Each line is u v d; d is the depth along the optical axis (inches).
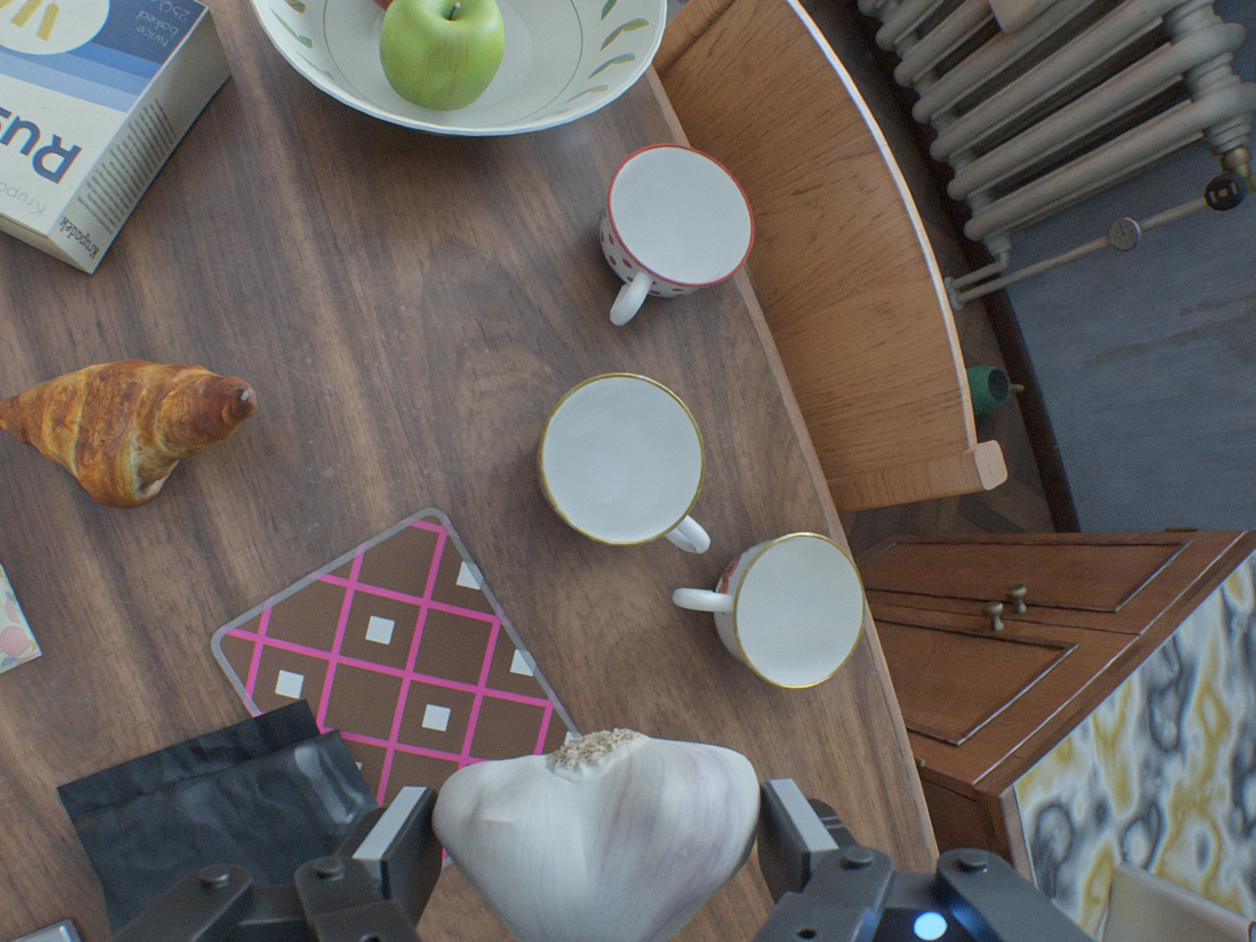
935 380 15.50
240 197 13.70
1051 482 59.02
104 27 10.89
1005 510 58.29
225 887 3.66
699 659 16.43
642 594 16.07
